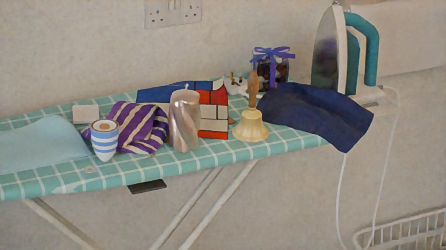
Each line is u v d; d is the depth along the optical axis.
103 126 2.157
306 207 3.004
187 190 2.791
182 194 2.791
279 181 2.911
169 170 2.198
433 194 3.205
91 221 2.710
